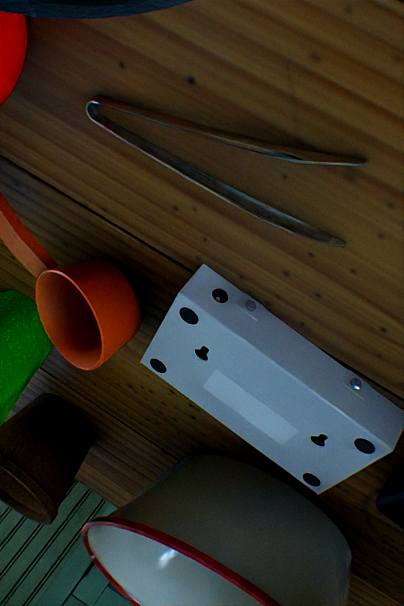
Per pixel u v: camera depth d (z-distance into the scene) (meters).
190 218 0.307
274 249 0.292
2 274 0.439
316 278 0.290
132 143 0.284
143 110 0.272
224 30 0.233
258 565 0.367
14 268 0.425
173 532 0.377
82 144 0.313
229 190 0.277
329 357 0.319
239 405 0.347
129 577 0.493
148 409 0.455
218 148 0.271
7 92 0.273
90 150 0.312
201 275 0.319
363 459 0.321
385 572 0.434
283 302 0.312
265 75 0.237
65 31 0.272
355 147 0.237
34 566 2.095
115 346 0.346
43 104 0.308
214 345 0.324
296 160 0.242
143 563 0.498
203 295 0.314
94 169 0.320
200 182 0.277
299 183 0.261
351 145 0.237
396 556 0.412
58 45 0.279
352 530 0.419
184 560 0.512
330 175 0.251
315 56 0.222
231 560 0.364
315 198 0.262
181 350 0.342
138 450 0.510
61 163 0.330
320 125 0.239
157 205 0.313
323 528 0.408
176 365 0.354
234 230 0.297
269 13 0.220
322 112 0.235
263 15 0.222
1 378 0.406
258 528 0.385
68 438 0.504
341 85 0.224
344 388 0.313
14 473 0.466
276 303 0.315
